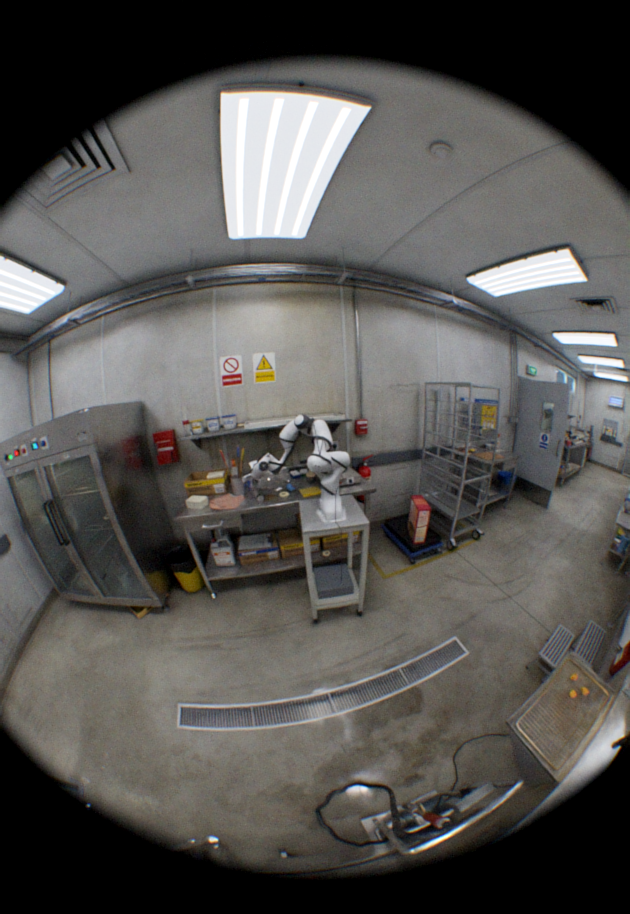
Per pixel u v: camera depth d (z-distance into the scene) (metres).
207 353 1.735
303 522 1.359
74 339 1.191
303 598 1.820
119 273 0.967
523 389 2.840
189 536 1.563
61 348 1.148
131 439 1.470
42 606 0.893
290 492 1.838
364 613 1.625
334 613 1.650
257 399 1.990
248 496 1.791
